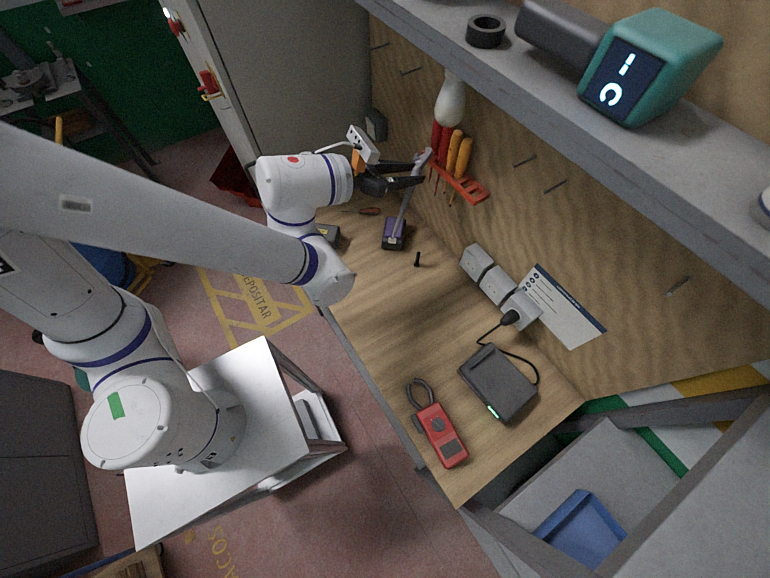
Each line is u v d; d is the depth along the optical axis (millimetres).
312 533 1421
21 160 231
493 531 617
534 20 364
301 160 550
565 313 723
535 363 868
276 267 479
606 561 353
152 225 316
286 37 735
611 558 352
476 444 776
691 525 349
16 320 1912
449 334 908
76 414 1660
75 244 1544
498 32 405
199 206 365
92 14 1863
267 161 521
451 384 843
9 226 248
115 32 1973
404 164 722
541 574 444
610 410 768
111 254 1758
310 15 727
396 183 668
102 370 568
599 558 622
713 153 323
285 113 874
